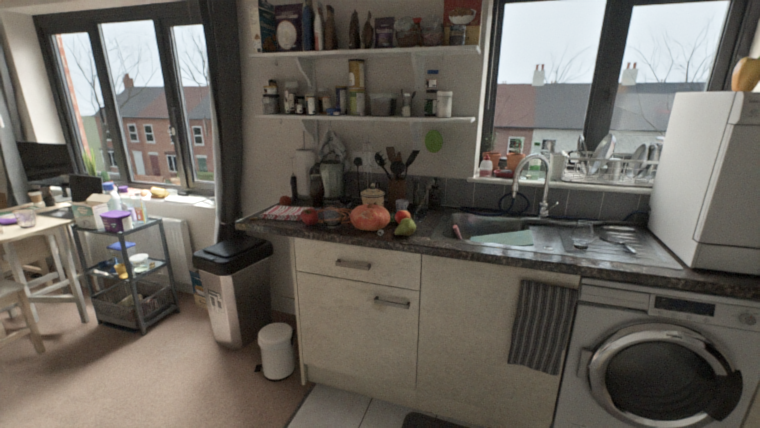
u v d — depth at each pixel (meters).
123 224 2.227
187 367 2.129
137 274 2.376
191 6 2.404
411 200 2.109
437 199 1.951
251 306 2.277
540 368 1.453
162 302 2.668
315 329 1.853
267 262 2.326
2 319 2.581
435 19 1.634
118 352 2.252
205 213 2.645
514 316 1.492
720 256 1.260
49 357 2.207
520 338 1.458
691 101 1.417
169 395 1.930
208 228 2.680
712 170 1.228
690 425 1.345
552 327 1.396
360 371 1.843
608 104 1.942
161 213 2.785
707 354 1.253
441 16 1.782
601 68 1.889
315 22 1.806
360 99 1.940
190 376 2.061
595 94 1.932
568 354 1.467
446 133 1.941
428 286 1.575
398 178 2.038
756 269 1.238
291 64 2.098
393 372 1.778
